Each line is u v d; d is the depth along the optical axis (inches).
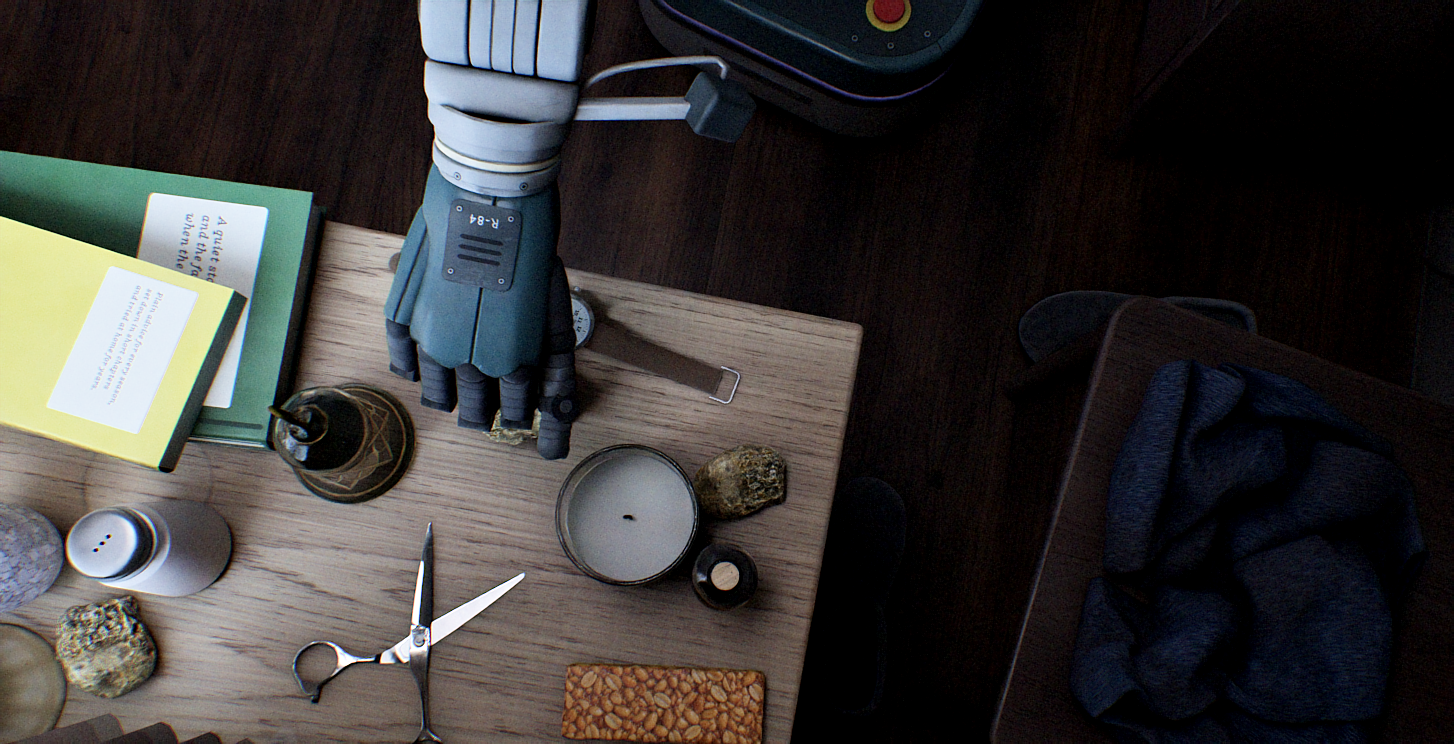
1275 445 43.06
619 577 30.42
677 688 31.62
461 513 32.69
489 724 31.84
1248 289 64.08
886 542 58.95
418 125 63.79
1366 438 43.35
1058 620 43.17
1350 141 57.13
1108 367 44.74
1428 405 44.95
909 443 62.06
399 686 31.92
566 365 26.76
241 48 64.07
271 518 32.49
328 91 63.89
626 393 33.39
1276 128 57.08
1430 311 63.25
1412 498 42.55
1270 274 64.25
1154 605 42.42
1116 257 64.10
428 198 25.40
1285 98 54.14
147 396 30.61
